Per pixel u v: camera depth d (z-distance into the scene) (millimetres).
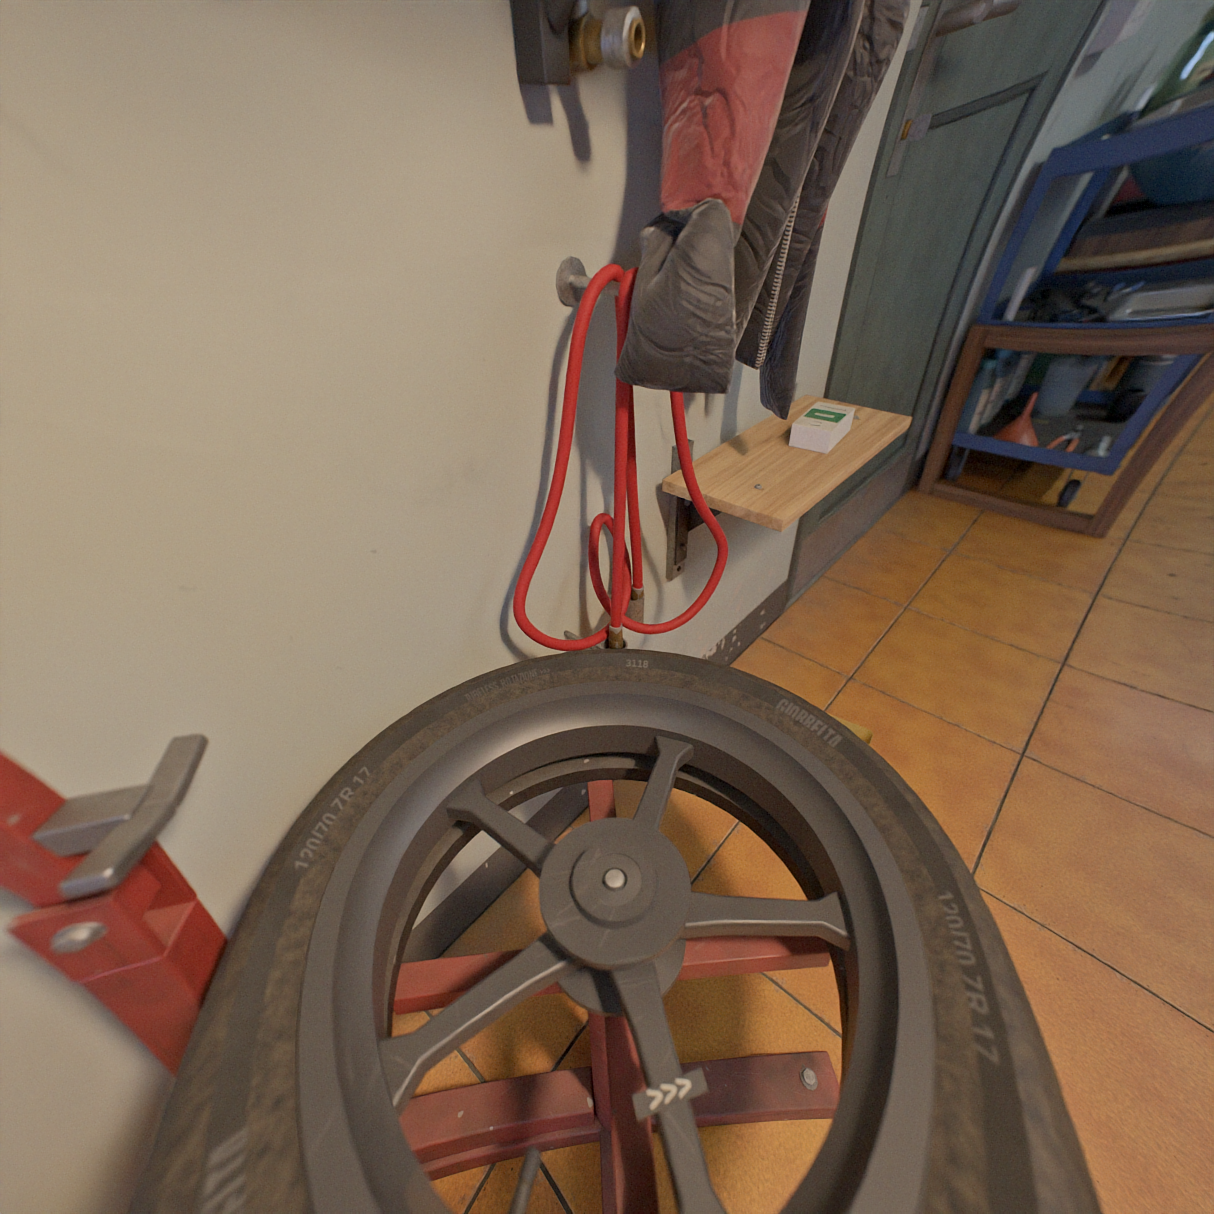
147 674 490
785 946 605
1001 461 2308
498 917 1009
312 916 505
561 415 723
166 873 478
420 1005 585
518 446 689
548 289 641
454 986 580
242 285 442
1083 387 2417
